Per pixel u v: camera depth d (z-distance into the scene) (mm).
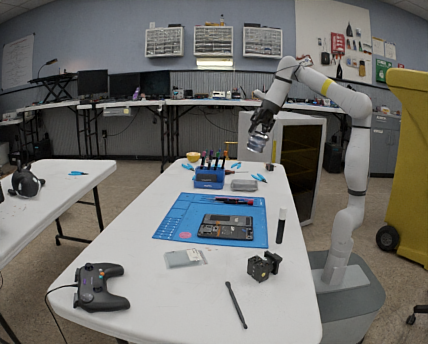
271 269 579
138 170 3369
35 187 967
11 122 3094
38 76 3261
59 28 3229
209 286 561
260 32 3052
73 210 2209
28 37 3255
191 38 3275
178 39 3243
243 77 3395
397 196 1513
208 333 428
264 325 444
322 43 3156
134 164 3623
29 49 3326
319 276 1010
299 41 3179
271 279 580
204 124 3624
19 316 943
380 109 2974
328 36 3113
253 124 967
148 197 1027
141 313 467
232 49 3146
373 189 2793
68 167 1389
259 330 432
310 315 458
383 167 3098
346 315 781
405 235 1471
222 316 472
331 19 3021
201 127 3636
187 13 3158
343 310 809
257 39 3138
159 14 3172
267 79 3385
